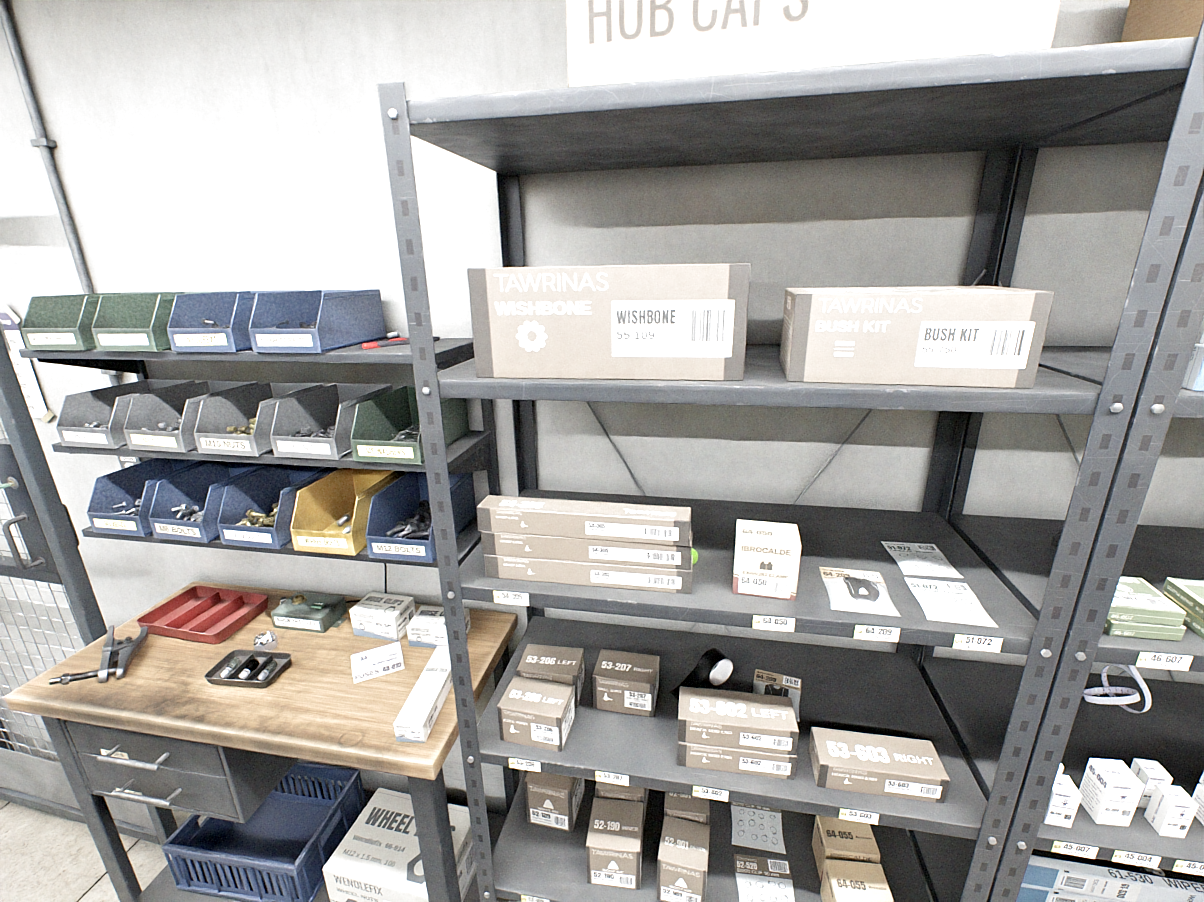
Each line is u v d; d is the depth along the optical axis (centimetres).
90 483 166.0
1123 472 69.6
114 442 123.7
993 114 73.6
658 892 115.4
